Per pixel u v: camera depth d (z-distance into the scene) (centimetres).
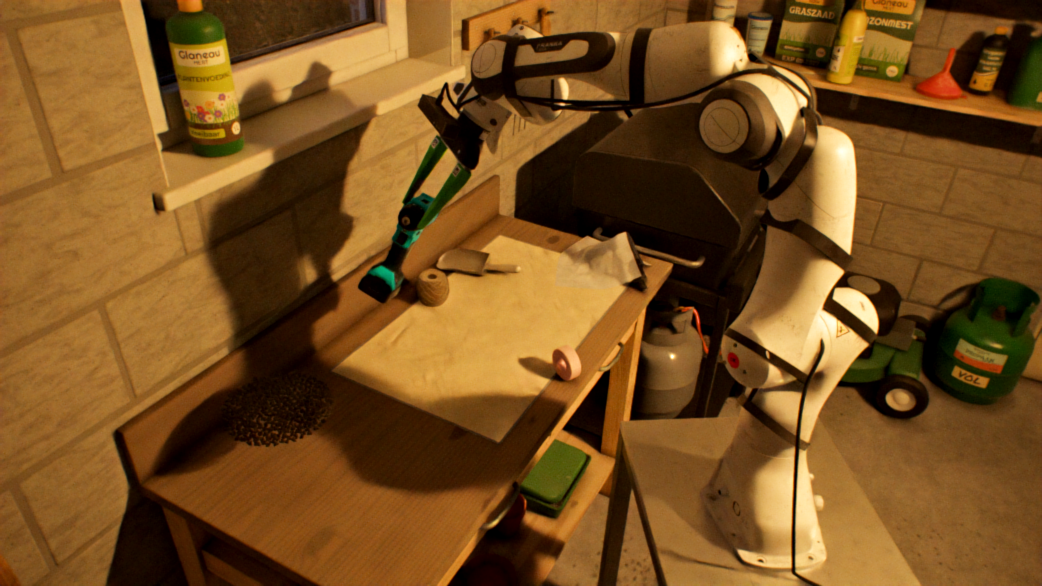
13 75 91.7
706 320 304.8
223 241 129.2
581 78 108.4
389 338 162.9
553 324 169.8
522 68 111.5
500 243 200.7
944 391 290.9
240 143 127.6
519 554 198.1
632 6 266.7
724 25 99.3
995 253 283.6
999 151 267.1
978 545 229.1
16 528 109.9
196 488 125.6
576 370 150.3
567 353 150.1
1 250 96.4
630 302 179.1
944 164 277.7
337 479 128.5
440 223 187.8
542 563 196.1
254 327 142.2
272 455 132.6
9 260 97.6
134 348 119.0
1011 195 271.8
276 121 141.2
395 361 156.3
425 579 112.6
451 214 191.4
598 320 172.0
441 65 176.2
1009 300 281.7
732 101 92.3
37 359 105.1
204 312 129.7
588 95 254.4
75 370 110.9
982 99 246.9
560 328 168.6
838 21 261.2
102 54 100.6
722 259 196.2
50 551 116.3
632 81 104.9
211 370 133.1
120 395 119.4
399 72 170.3
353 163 154.1
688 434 137.7
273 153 130.5
